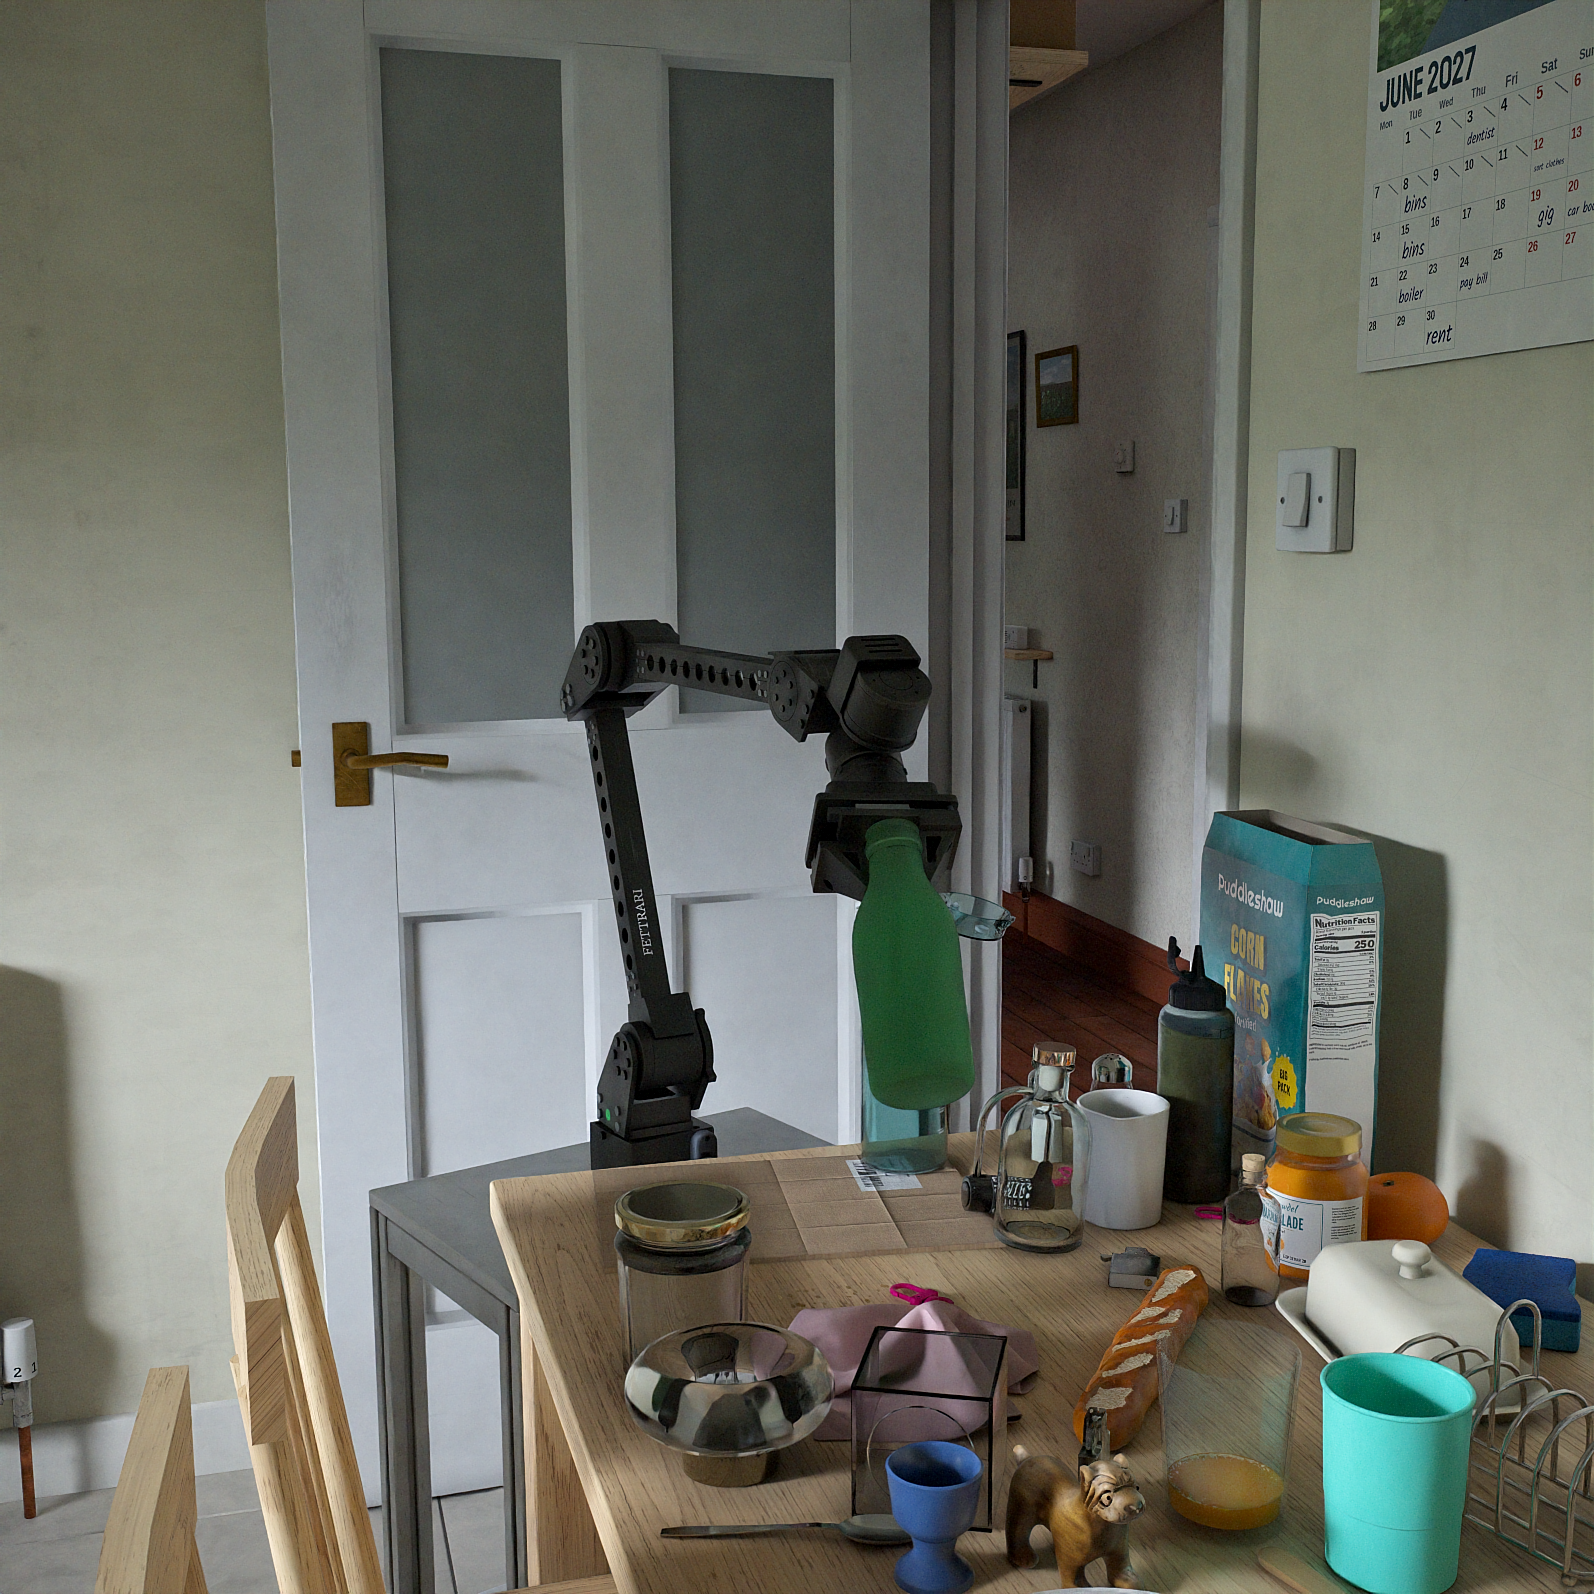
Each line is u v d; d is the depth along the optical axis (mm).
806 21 2379
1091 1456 1004
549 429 2363
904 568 2519
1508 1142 1389
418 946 2400
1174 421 4849
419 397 2309
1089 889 5490
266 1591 2286
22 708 2386
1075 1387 1166
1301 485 1566
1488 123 1346
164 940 2473
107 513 2382
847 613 2505
